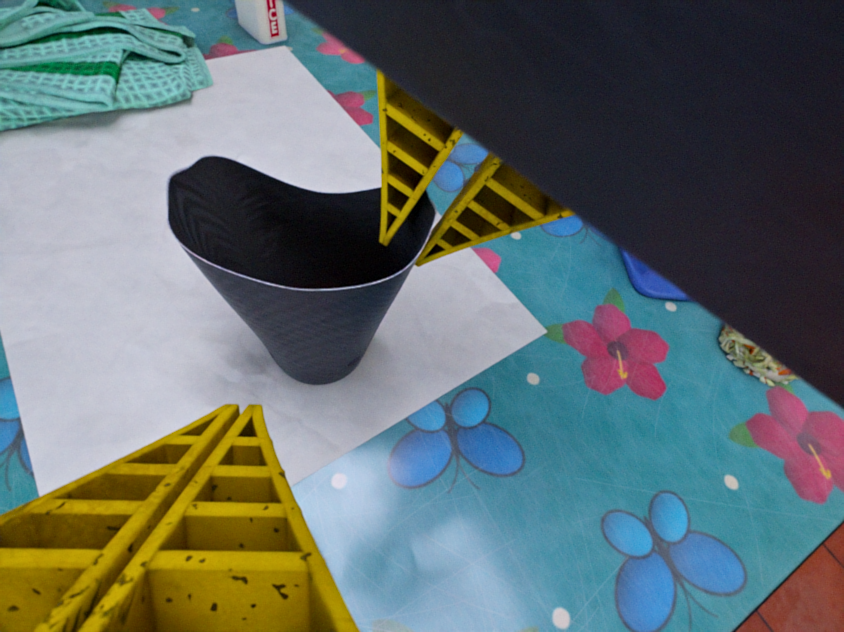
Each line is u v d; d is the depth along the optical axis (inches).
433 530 9.29
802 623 35.76
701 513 10.14
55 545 3.37
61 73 14.60
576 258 14.22
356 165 15.48
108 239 12.48
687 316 13.40
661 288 13.54
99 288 11.57
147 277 11.93
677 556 9.57
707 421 11.49
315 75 18.36
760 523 10.17
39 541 3.35
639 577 9.25
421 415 10.67
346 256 10.37
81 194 13.28
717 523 10.06
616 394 11.62
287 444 9.91
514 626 8.52
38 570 2.81
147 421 9.84
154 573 2.85
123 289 11.64
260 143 15.54
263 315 8.20
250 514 3.36
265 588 2.92
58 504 3.36
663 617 8.90
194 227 7.89
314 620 2.91
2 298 11.09
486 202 7.14
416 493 9.66
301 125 16.38
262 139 15.67
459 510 9.57
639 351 12.47
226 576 2.88
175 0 20.49
